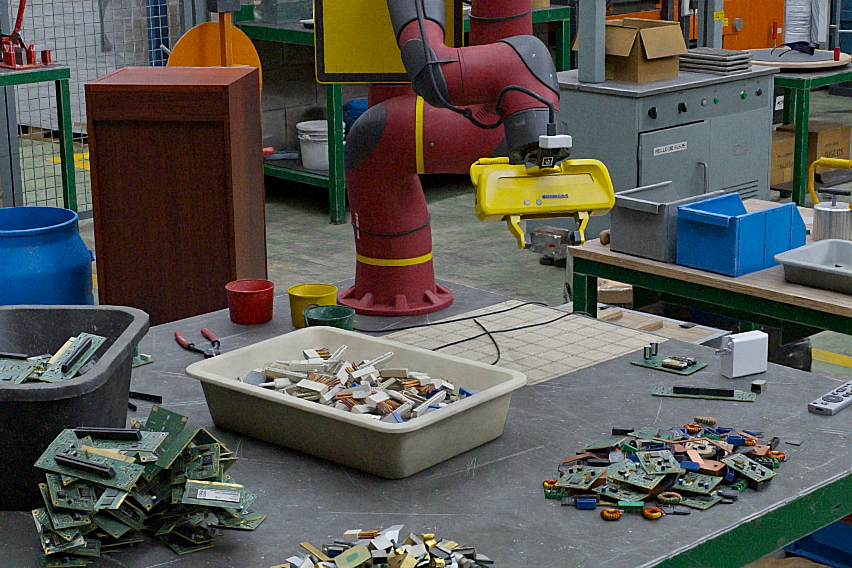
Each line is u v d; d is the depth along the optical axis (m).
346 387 2.305
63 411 2.046
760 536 2.068
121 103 4.544
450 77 2.408
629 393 2.500
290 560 1.892
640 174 6.334
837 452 2.251
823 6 7.509
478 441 2.284
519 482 2.163
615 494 2.086
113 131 4.585
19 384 2.022
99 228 4.646
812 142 7.423
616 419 2.390
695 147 6.529
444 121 2.790
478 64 2.410
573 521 2.037
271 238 7.329
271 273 6.738
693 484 2.110
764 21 9.707
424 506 2.090
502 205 2.364
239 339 2.799
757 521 2.057
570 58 8.567
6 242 4.779
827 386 2.519
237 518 1.937
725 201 3.549
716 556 2.009
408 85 2.894
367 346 2.496
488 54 2.417
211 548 1.975
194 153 4.569
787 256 3.350
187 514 1.975
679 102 6.439
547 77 2.413
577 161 2.400
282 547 1.975
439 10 2.492
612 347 2.722
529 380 2.563
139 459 1.993
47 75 6.360
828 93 11.150
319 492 2.139
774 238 3.440
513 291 6.420
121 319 2.336
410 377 2.364
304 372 2.378
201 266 4.650
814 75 7.007
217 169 4.572
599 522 2.033
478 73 2.409
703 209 3.503
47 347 2.358
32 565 1.936
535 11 8.210
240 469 2.221
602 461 2.181
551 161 2.376
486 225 7.514
